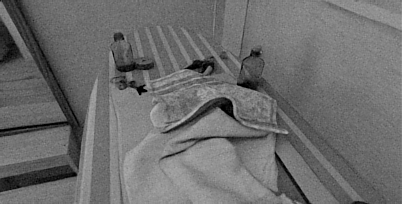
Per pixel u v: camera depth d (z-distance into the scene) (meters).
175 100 0.394
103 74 0.535
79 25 0.799
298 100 0.567
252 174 0.312
